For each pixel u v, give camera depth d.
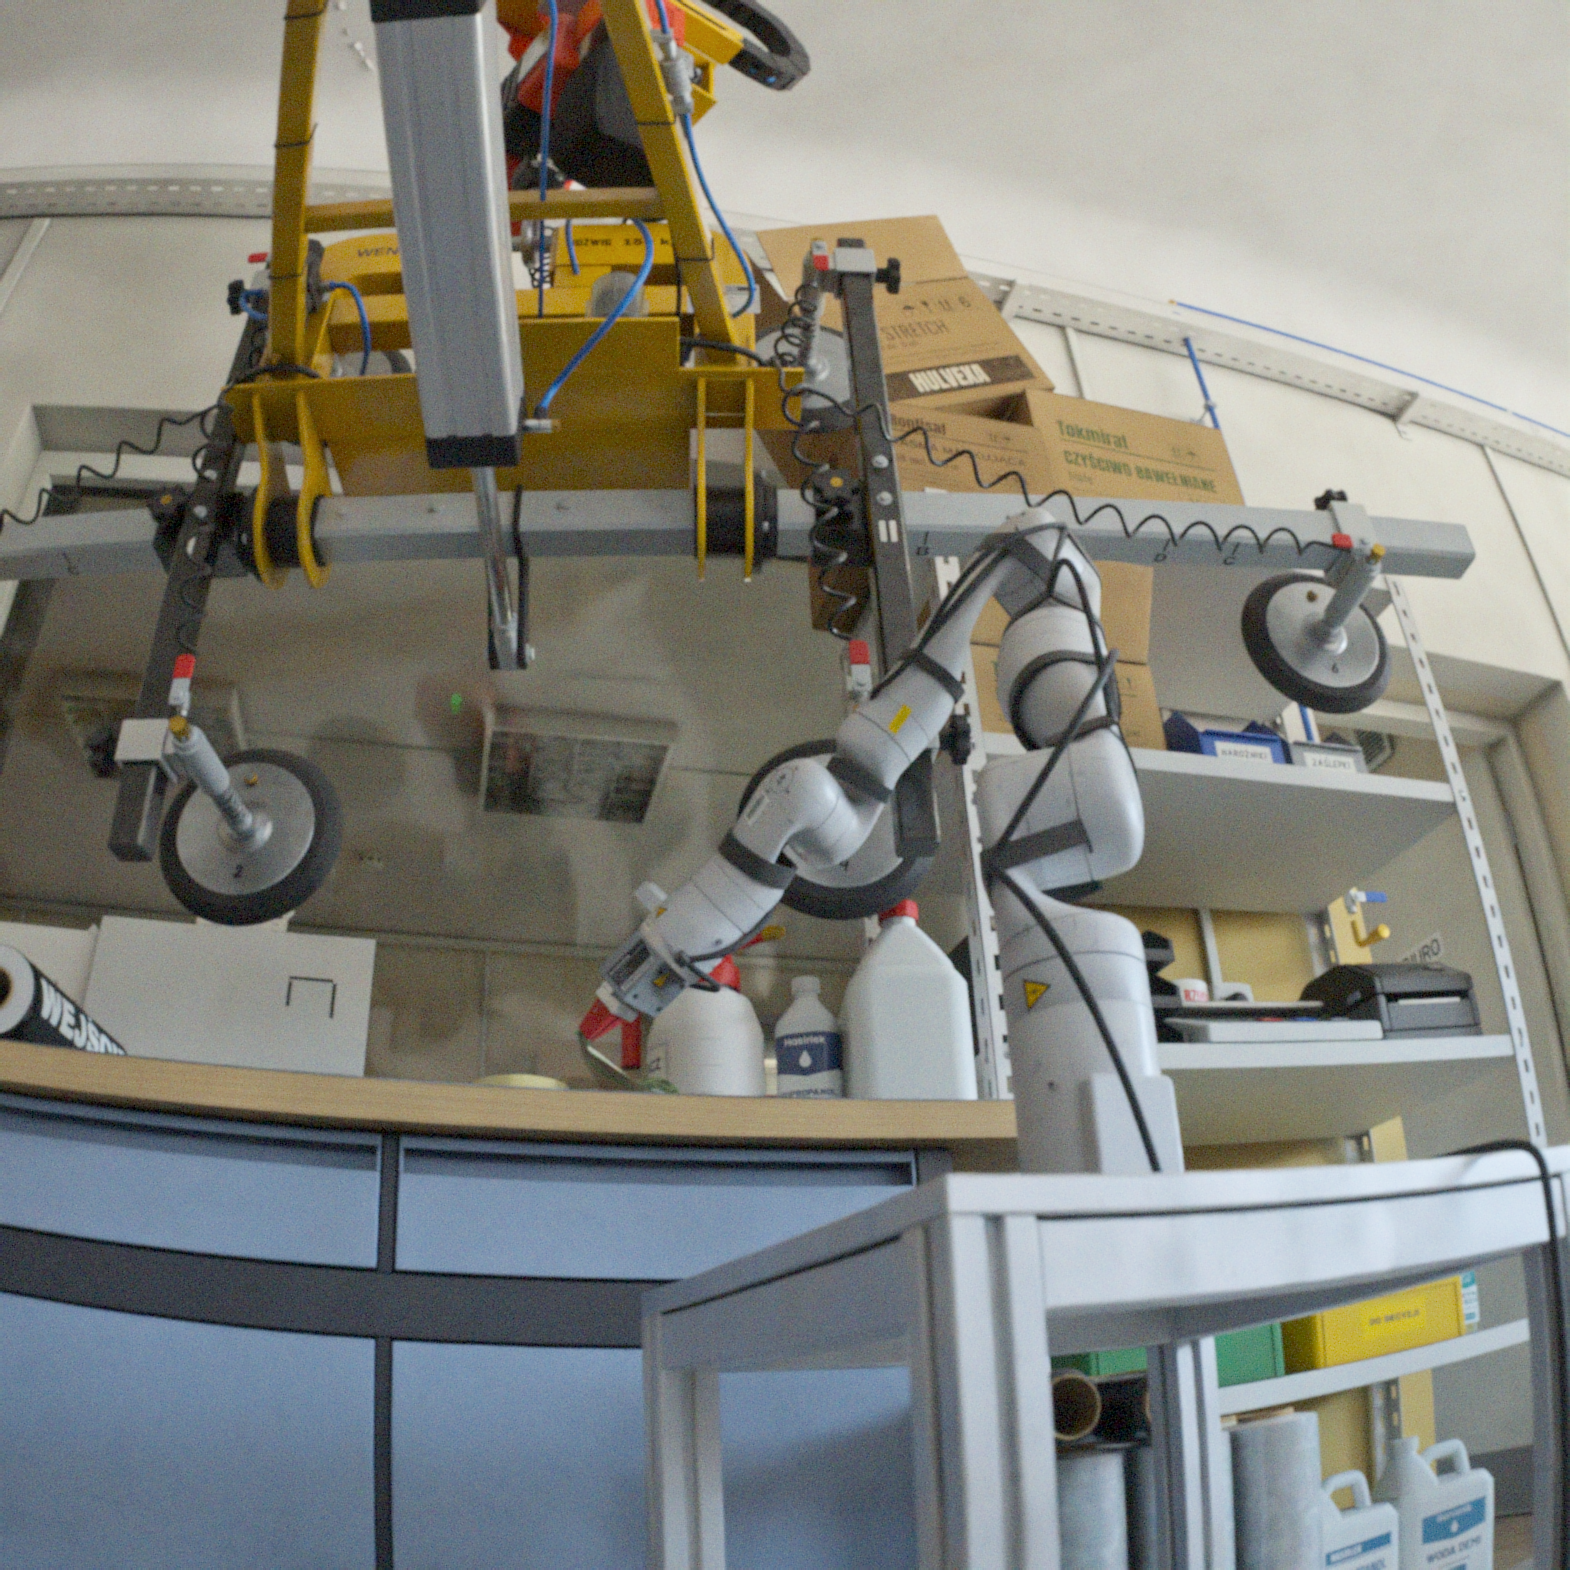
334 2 2.365
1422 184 2.819
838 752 1.314
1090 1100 0.705
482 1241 1.019
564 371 1.298
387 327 1.452
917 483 1.882
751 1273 0.635
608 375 1.394
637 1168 1.103
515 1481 0.928
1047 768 0.791
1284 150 2.781
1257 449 2.858
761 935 1.469
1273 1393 1.321
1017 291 2.749
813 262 1.611
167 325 2.267
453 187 1.019
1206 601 2.057
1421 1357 1.379
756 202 2.833
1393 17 2.359
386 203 1.217
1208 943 2.144
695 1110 1.082
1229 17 2.442
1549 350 3.306
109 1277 0.921
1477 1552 1.357
